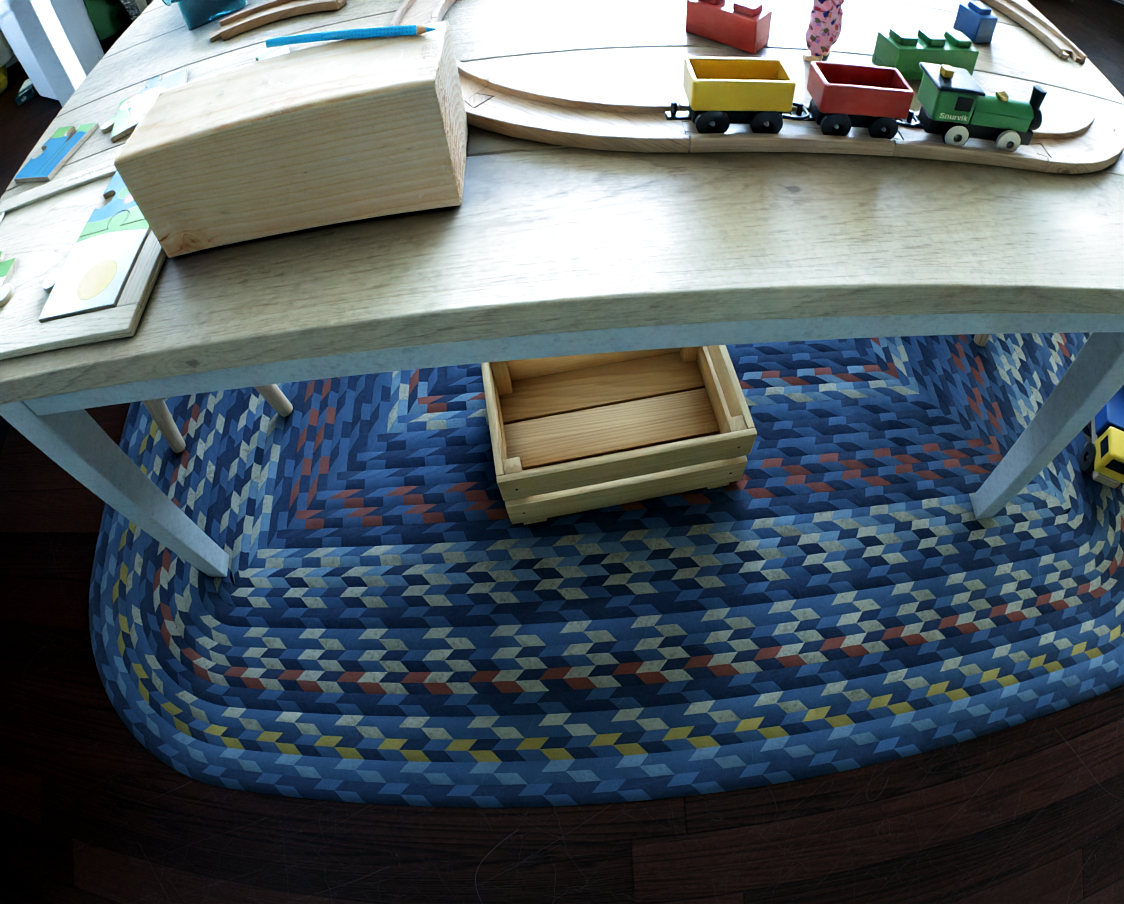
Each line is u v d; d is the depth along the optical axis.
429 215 0.392
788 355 0.980
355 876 0.667
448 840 0.690
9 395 0.381
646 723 0.744
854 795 0.677
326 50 0.354
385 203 0.382
